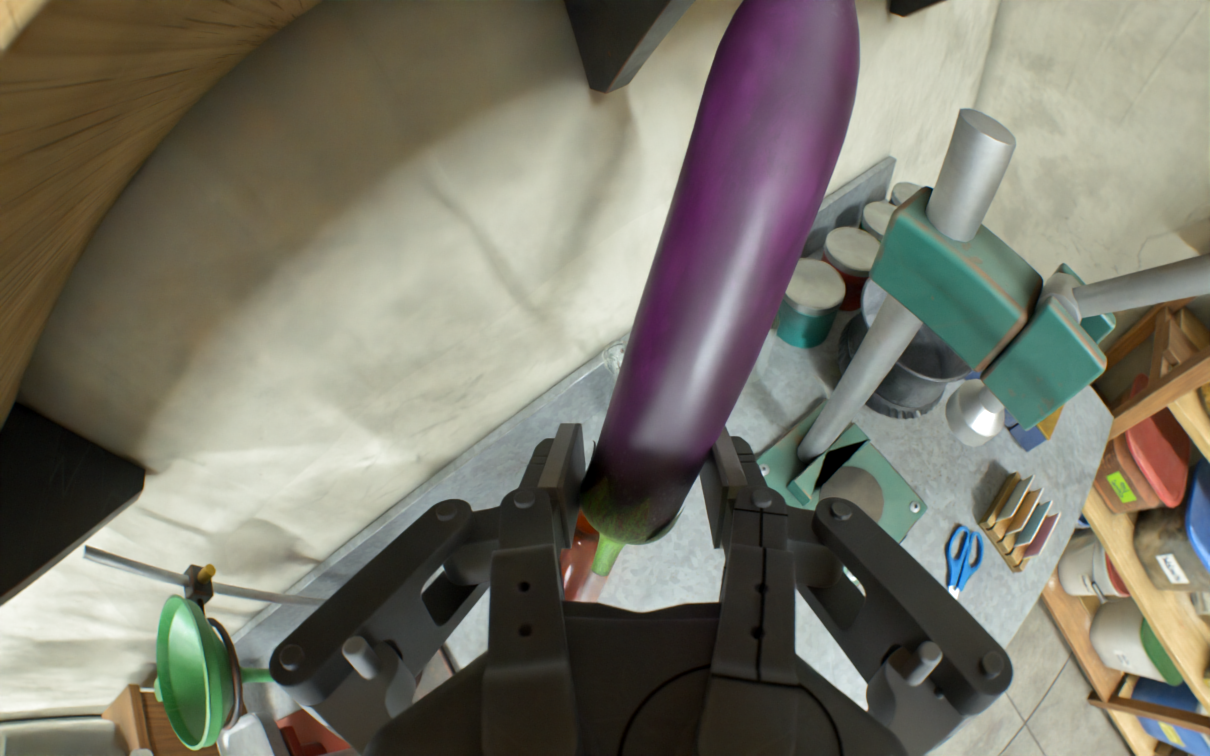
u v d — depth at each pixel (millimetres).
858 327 387
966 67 420
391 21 134
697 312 99
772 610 55
